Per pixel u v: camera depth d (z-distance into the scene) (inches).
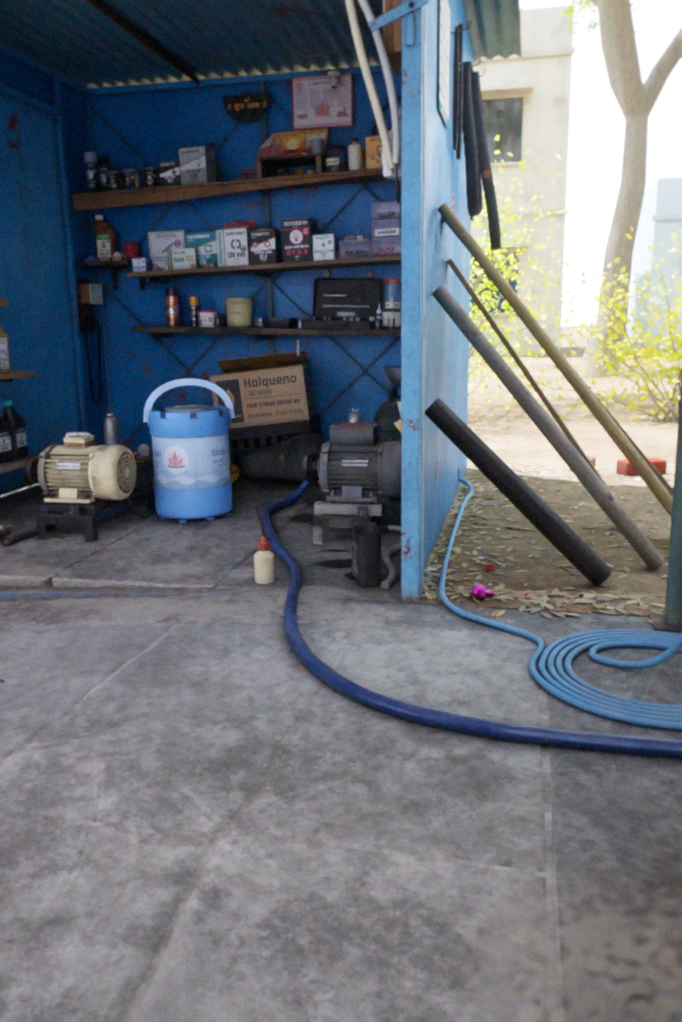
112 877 48.28
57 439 173.05
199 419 130.50
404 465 91.36
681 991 39.56
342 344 178.29
